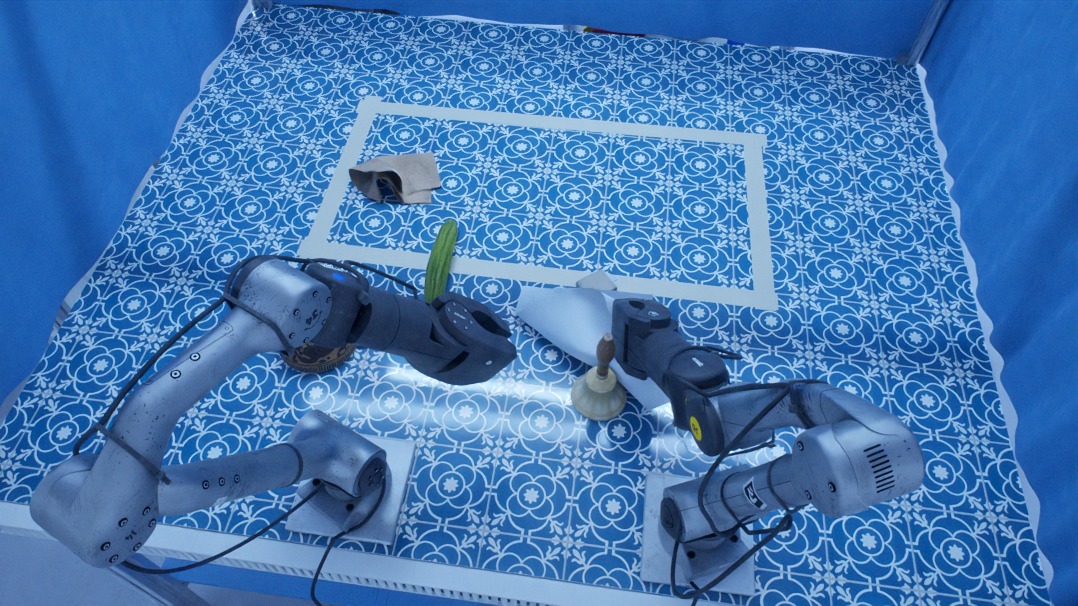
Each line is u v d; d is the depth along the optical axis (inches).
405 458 41.15
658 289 48.41
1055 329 40.02
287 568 38.78
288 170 54.35
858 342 46.20
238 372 44.63
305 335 27.34
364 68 61.12
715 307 47.63
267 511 39.77
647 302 40.66
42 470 41.00
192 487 26.72
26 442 41.94
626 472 41.19
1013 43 48.33
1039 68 44.26
